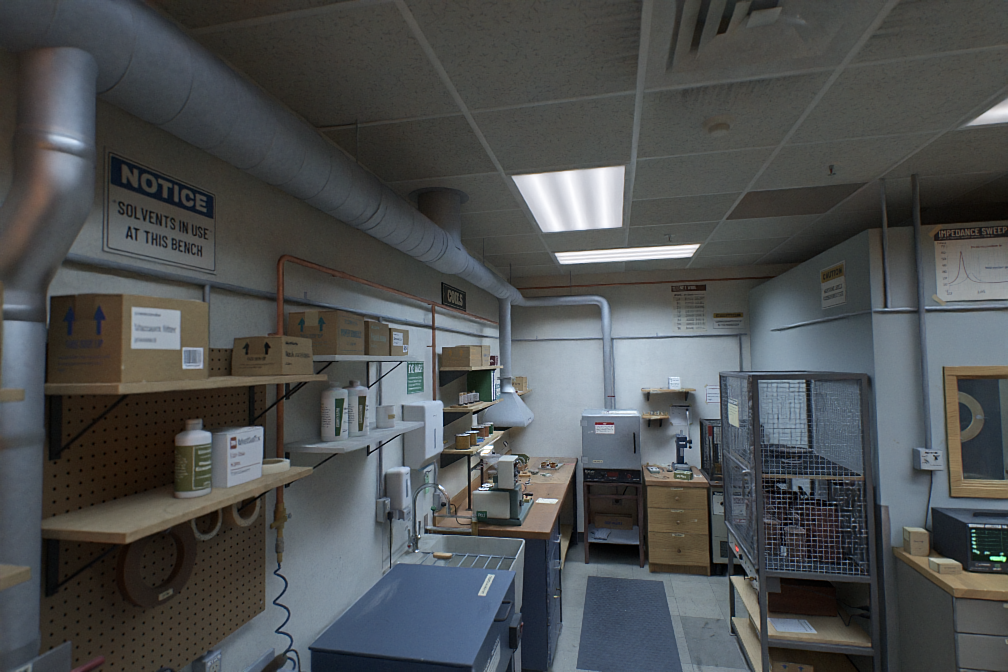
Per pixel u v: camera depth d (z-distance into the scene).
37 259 0.860
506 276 5.472
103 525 0.952
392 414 2.171
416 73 1.618
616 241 3.955
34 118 0.829
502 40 1.456
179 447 1.140
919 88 1.755
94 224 1.143
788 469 2.818
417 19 1.365
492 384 3.811
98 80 0.928
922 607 2.354
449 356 3.301
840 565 2.755
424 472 3.058
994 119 1.985
